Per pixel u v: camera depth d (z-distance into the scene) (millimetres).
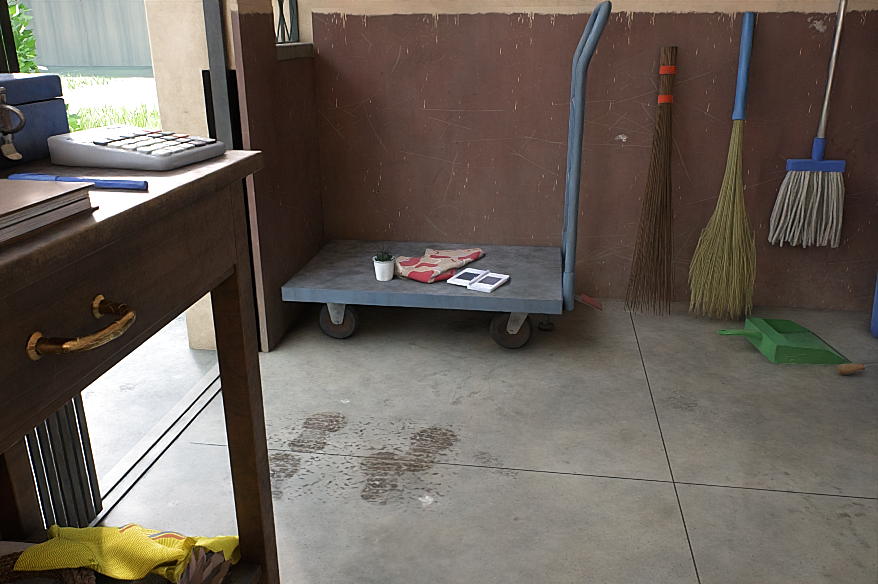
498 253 2439
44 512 1280
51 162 826
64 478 1326
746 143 2338
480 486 1540
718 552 1346
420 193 2553
